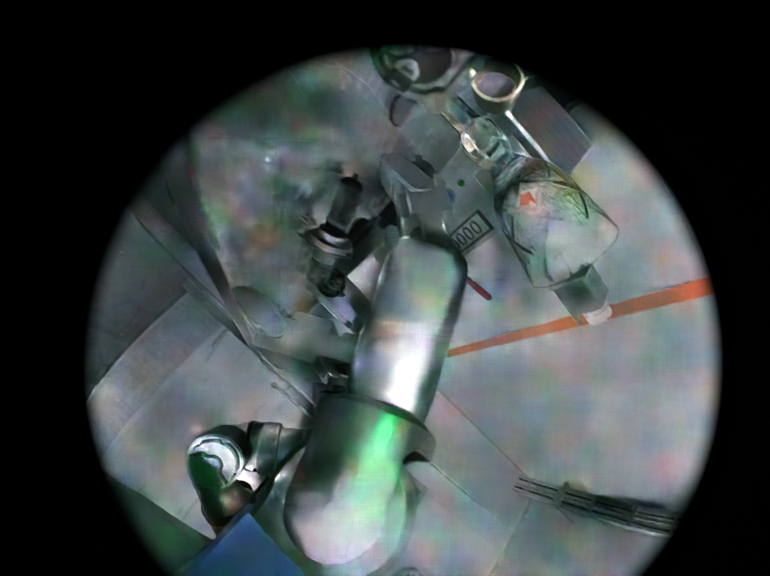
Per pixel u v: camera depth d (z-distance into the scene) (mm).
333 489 90
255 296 150
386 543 89
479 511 2301
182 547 219
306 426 1923
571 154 368
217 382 1721
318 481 91
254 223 147
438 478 2175
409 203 139
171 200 1019
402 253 120
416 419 114
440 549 2112
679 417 943
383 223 378
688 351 746
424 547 2059
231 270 168
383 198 333
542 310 1028
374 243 571
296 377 1824
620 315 831
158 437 1537
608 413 1211
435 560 2084
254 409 1798
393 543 89
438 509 2144
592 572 1698
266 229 164
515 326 1184
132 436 1469
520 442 2072
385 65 88
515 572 2136
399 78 74
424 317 110
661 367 859
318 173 159
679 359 788
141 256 1107
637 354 891
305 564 86
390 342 110
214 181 96
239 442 322
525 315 1101
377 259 1424
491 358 1476
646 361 885
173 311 1646
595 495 1845
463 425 2327
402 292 113
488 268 1038
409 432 104
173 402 1598
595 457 1562
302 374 151
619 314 831
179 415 1605
